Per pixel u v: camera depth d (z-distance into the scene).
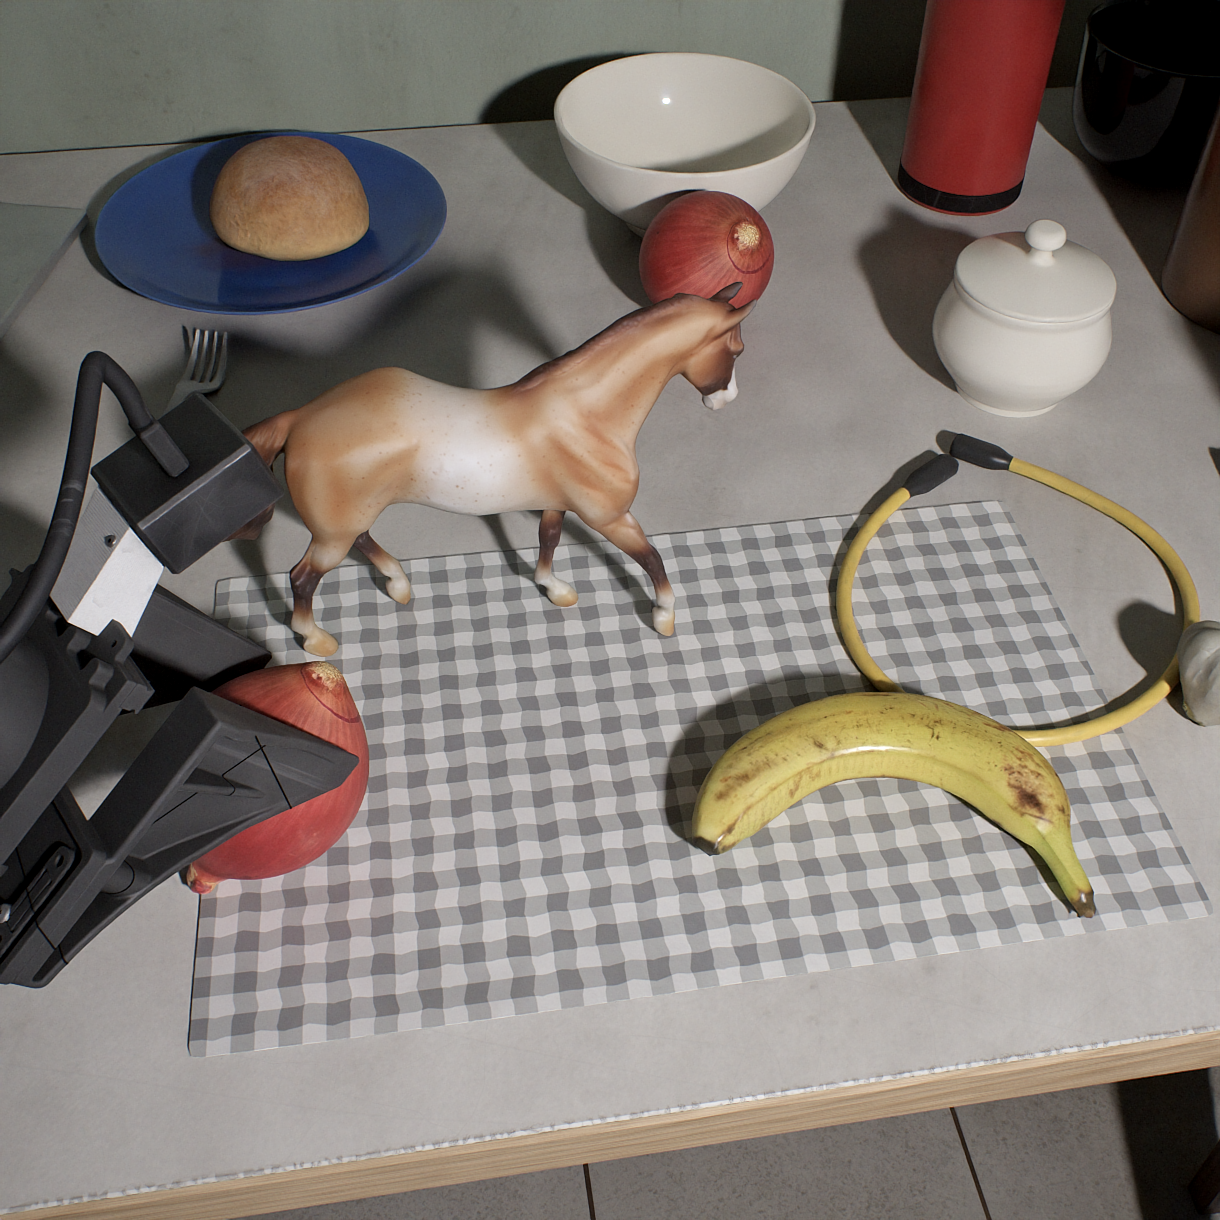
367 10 0.901
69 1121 0.462
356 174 0.816
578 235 0.844
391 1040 0.483
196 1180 0.449
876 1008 0.494
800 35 0.959
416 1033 0.485
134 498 0.418
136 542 0.419
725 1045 0.484
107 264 0.779
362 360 0.754
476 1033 0.485
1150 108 0.836
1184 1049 0.494
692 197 0.736
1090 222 0.862
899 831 0.545
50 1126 0.461
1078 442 0.714
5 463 0.691
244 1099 0.468
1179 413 0.732
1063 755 0.572
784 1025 0.489
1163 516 0.676
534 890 0.524
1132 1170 1.222
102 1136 0.459
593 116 0.855
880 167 0.905
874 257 0.831
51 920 0.411
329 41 0.911
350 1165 0.455
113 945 0.507
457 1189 1.203
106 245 0.795
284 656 0.603
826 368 0.754
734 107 0.869
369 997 0.493
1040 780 0.533
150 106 0.922
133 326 0.773
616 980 0.499
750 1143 1.234
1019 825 0.529
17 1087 0.470
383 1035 0.484
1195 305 0.781
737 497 0.681
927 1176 1.216
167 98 0.920
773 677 0.599
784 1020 0.490
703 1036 0.486
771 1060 0.480
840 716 0.545
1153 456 0.707
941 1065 0.480
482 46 0.929
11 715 0.411
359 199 0.806
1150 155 0.856
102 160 0.898
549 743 0.573
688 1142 0.482
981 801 0.537
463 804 0.551
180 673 0.512
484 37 0.925
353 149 0.878
